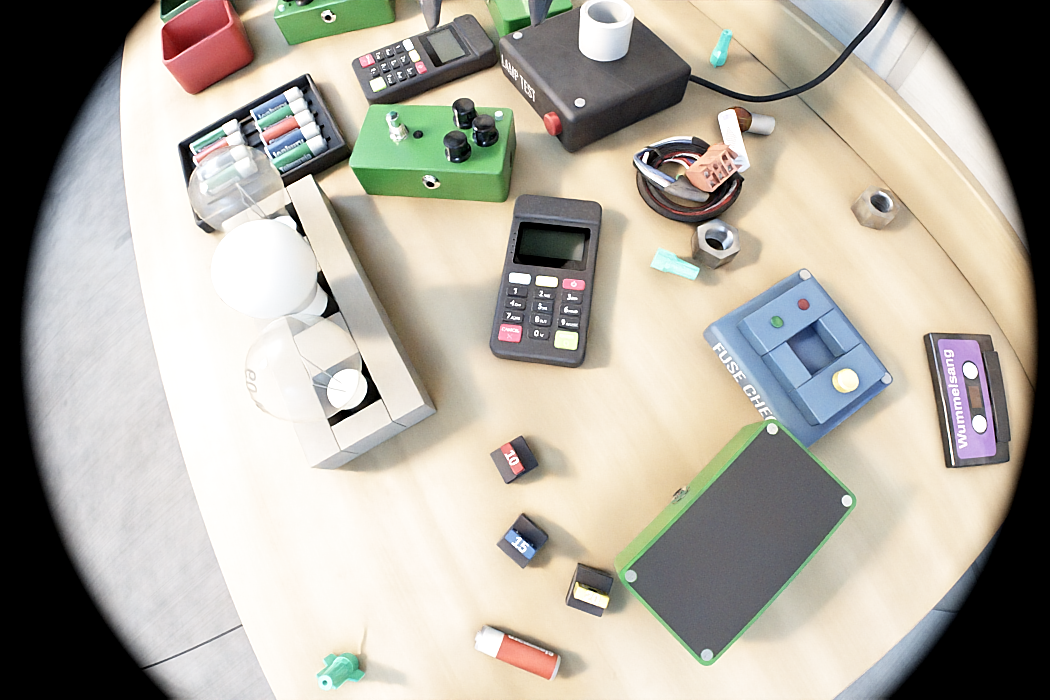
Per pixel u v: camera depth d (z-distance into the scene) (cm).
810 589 25.2
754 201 33.9
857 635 24.1
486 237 34.0
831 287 31.4
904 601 24.4
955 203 28.9
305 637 25.7
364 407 28.5
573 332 29.6
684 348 30.5
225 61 40.2
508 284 30.9
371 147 32.9
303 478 28.9
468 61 38.2
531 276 31.0
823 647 24.1
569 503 27.7
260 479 29.0
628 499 27.6
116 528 113.7
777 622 24.8
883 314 30.5
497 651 23.9
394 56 38.8
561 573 26.4
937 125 28.6
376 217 35.0
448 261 33.5
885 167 33.1
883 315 30.5
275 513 28.2
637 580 21.6
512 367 30.6
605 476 28.1
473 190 33.7
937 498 26.3
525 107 37.9
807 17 32.7
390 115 31.2
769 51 37.0
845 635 24.2
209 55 38.7
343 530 27.7
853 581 25.2
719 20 39.9
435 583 26.5
